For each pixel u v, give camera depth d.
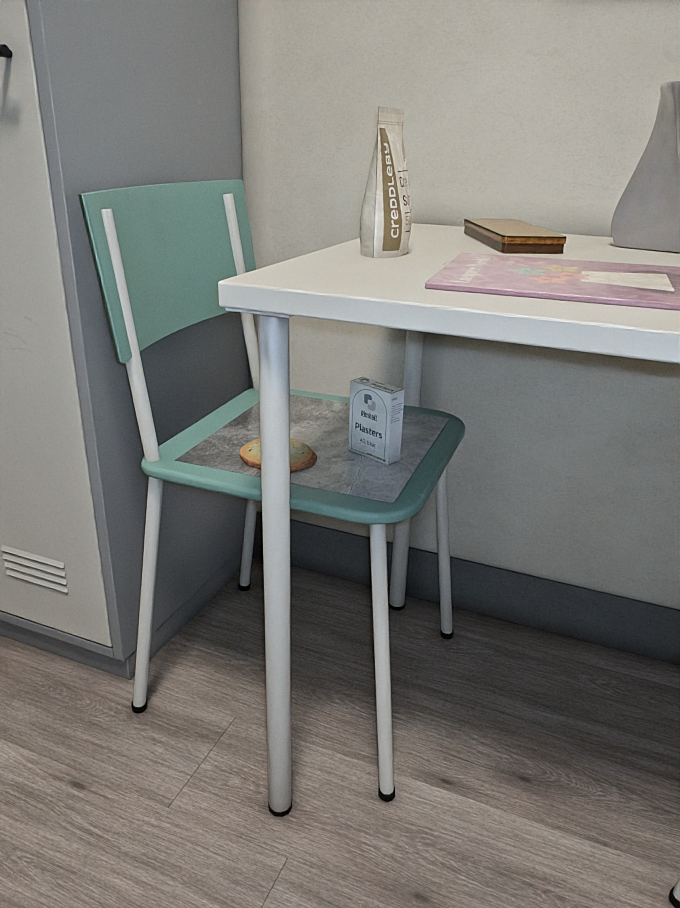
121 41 0.939
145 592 1.066
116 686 1.219
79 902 0.877
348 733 1.136
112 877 0.908
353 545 1.486
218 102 1.165
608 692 1.235
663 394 1.143
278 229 1.294
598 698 1.221
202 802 1.012
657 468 1.191
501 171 1.113
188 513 1.309
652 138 0.937
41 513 1.140
